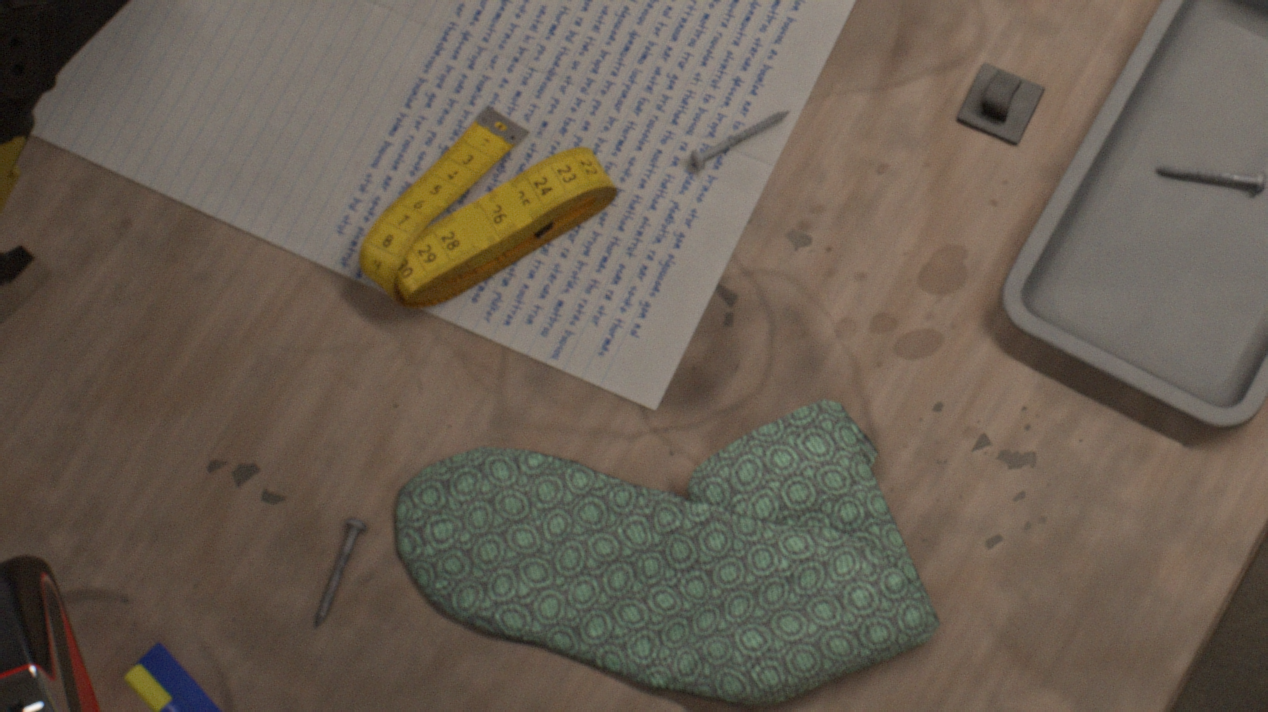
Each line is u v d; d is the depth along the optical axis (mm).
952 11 1045
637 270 997
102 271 994
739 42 1037
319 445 966
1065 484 964
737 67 1033
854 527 945
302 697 926
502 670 932
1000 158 1018
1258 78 1030
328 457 965
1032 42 1039
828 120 1024
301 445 966
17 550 947
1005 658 936
